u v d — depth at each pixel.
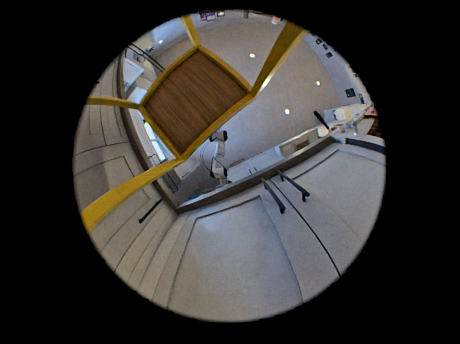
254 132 1.831
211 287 0.099
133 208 0.250
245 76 1.445
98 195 0.121
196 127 0.320
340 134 0.272
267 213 0.242
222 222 0.291
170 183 1.001
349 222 0.075
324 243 0.085
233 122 1.774
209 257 0.181
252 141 1.891
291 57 1.133
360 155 0.142
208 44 1.105
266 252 0.144
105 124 0.180
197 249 0.216
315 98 1.471
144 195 0.329
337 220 0.099
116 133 0.252
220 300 0.066
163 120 0.307
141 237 0.213
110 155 0.207
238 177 1.184
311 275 0.051
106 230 0.097
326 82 1.221
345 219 0.088
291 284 0.059
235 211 0.315
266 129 1.804
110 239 0.092
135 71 0.417
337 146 0.271
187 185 1.525
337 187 0.160
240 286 0.092
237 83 0.267
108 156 0.197
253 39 1.016
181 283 0.109
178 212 0.460
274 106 1.640
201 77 0.257
